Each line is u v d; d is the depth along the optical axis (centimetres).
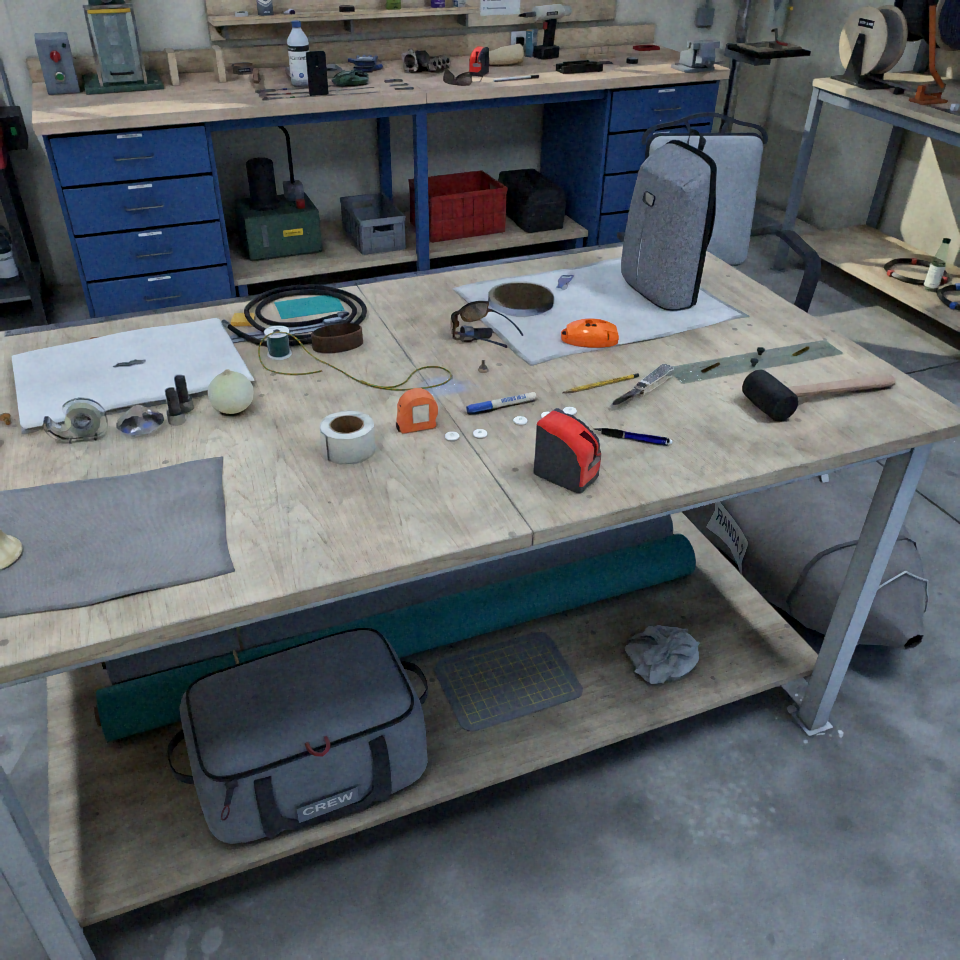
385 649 181.2
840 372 174.6
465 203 421.2
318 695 168.9
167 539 129.8
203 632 125.0
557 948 171.2
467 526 133.7
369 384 167.4
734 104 479.2
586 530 137.2
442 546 129.8
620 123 406.4
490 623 210.4
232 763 157.1
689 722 215.7
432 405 152.7
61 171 330.1
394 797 178.8
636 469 146.5
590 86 388.6
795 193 422.3
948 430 159.3
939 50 402.4
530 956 169.9
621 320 191.9
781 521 232.9
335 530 132.5
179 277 368.5
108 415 157.8
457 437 152.8
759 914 177.2
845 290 427.4
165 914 175.4
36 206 395.2
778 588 230.3
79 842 169.8
